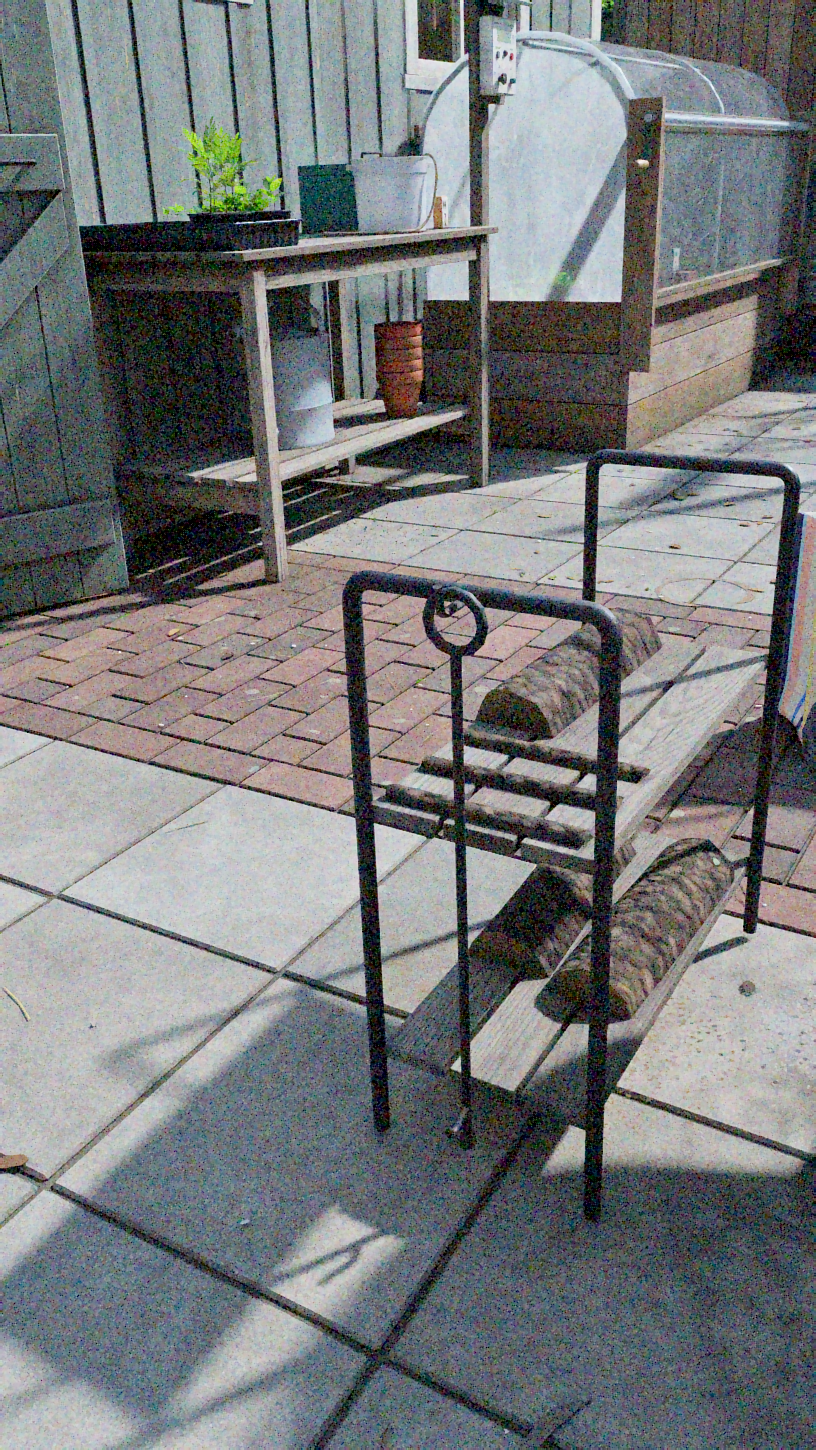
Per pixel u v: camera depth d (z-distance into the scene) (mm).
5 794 2048
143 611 2927
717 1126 1281
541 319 4341
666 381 4597
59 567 2937
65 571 2949
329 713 2315
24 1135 1300
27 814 1979
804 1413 981
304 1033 1439
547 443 4509
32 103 2584
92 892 1748
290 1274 1121
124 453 3411
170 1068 1395
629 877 1506
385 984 1519
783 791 1955
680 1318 1064
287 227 2917
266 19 3603
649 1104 1317
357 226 3614
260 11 3574
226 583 3114
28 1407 1010
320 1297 1097
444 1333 1059
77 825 1939
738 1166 1222
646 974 1287
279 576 3096
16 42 2530
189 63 3351
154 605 2967
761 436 4599
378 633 2725
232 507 3099
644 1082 1340
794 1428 970
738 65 6154
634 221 4020
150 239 2895
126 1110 1338
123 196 3237
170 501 3201
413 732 2221
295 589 3047
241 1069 1385
